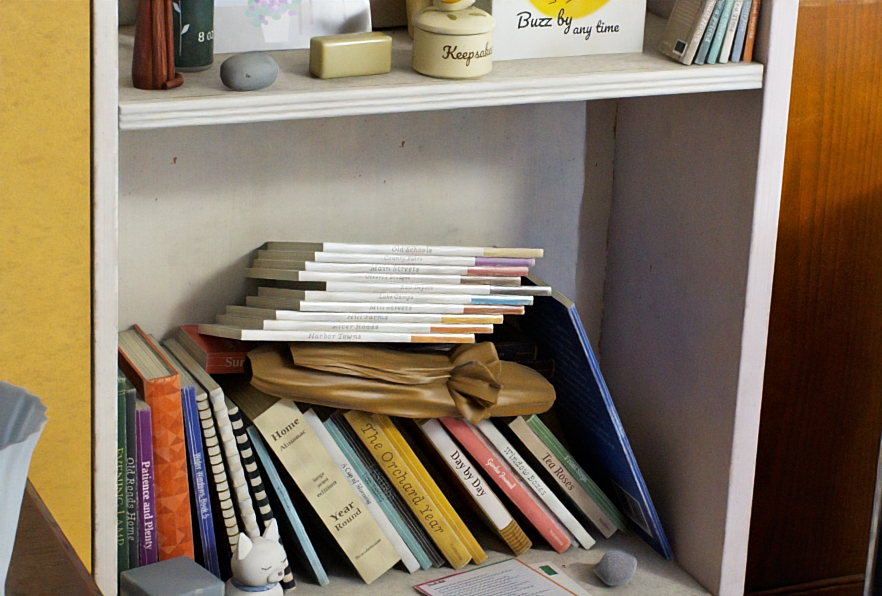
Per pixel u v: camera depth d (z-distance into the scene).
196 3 1.906
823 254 2.485
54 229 1.834
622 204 2.301
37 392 1.870
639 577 2.232
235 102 1.858
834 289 2.504
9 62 1.779
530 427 2.232
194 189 2.147
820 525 2.596
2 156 1.799
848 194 2.473
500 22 2.000
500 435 2.201
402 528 2.200
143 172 2.123
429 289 2.101
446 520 2.209
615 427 2.194
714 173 2.133
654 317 2.262
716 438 2.173
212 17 1.924
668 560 2.265
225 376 2.168
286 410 2.099
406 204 2.235
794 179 2.441
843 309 2.517
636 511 2.277
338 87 1.904
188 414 2.066
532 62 2.010
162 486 2.076
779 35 2.030
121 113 1.825
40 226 1.828
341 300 2.070
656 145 2.228
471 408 2.123
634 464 2.215
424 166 2.230
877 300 2.531
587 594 2.187
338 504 2.151
